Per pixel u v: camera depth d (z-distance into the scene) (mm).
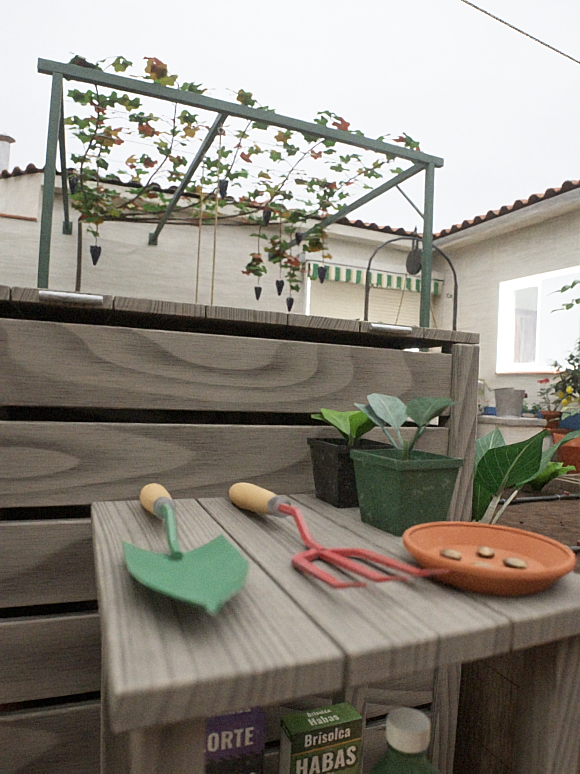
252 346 688
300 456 718
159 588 286
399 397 780
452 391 817
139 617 298
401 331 767
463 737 909
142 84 2674
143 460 636
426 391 799
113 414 1311
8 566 579
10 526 579
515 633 317
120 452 625
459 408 810
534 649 381
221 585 313
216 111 2866
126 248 5605
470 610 328
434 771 406
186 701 236
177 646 267
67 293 591
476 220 6165
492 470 1184
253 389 690
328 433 734
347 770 587
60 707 609
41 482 591
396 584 369
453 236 6332
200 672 244
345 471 595
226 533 480
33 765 590
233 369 678
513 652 817
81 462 608
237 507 582
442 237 6938
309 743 567
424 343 873
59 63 2512
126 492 629
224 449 676
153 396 639
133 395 630
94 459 614
